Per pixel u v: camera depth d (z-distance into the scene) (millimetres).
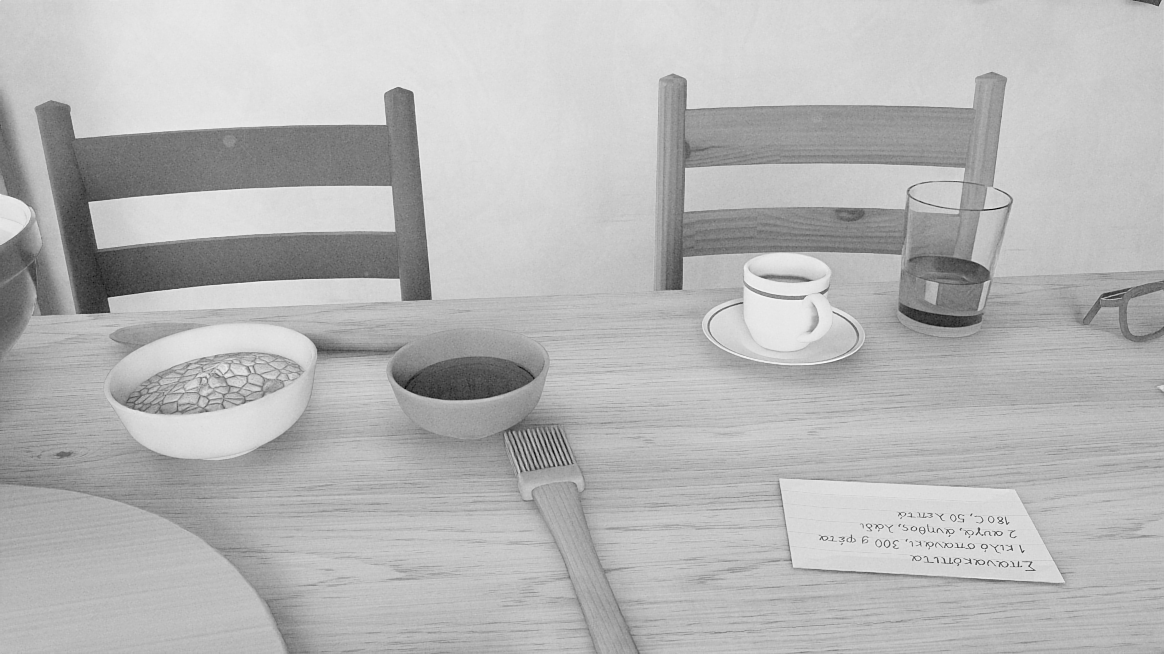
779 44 1979
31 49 1878
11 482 540
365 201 2057
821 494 517
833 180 2114
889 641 418
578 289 2181
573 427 586
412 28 1913
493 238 2114
